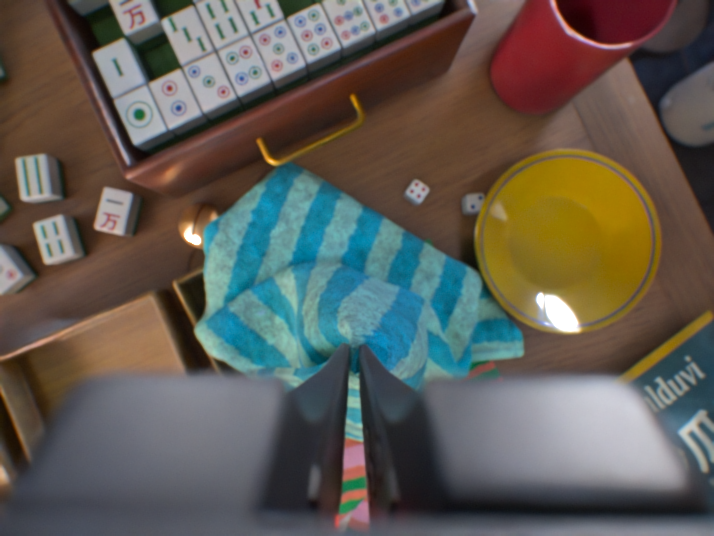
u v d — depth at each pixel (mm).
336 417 85
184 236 312
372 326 152
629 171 328
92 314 333
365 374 103
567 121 330
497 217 315
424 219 330
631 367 306
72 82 336
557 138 330
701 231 327
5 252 315
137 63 267
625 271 312
